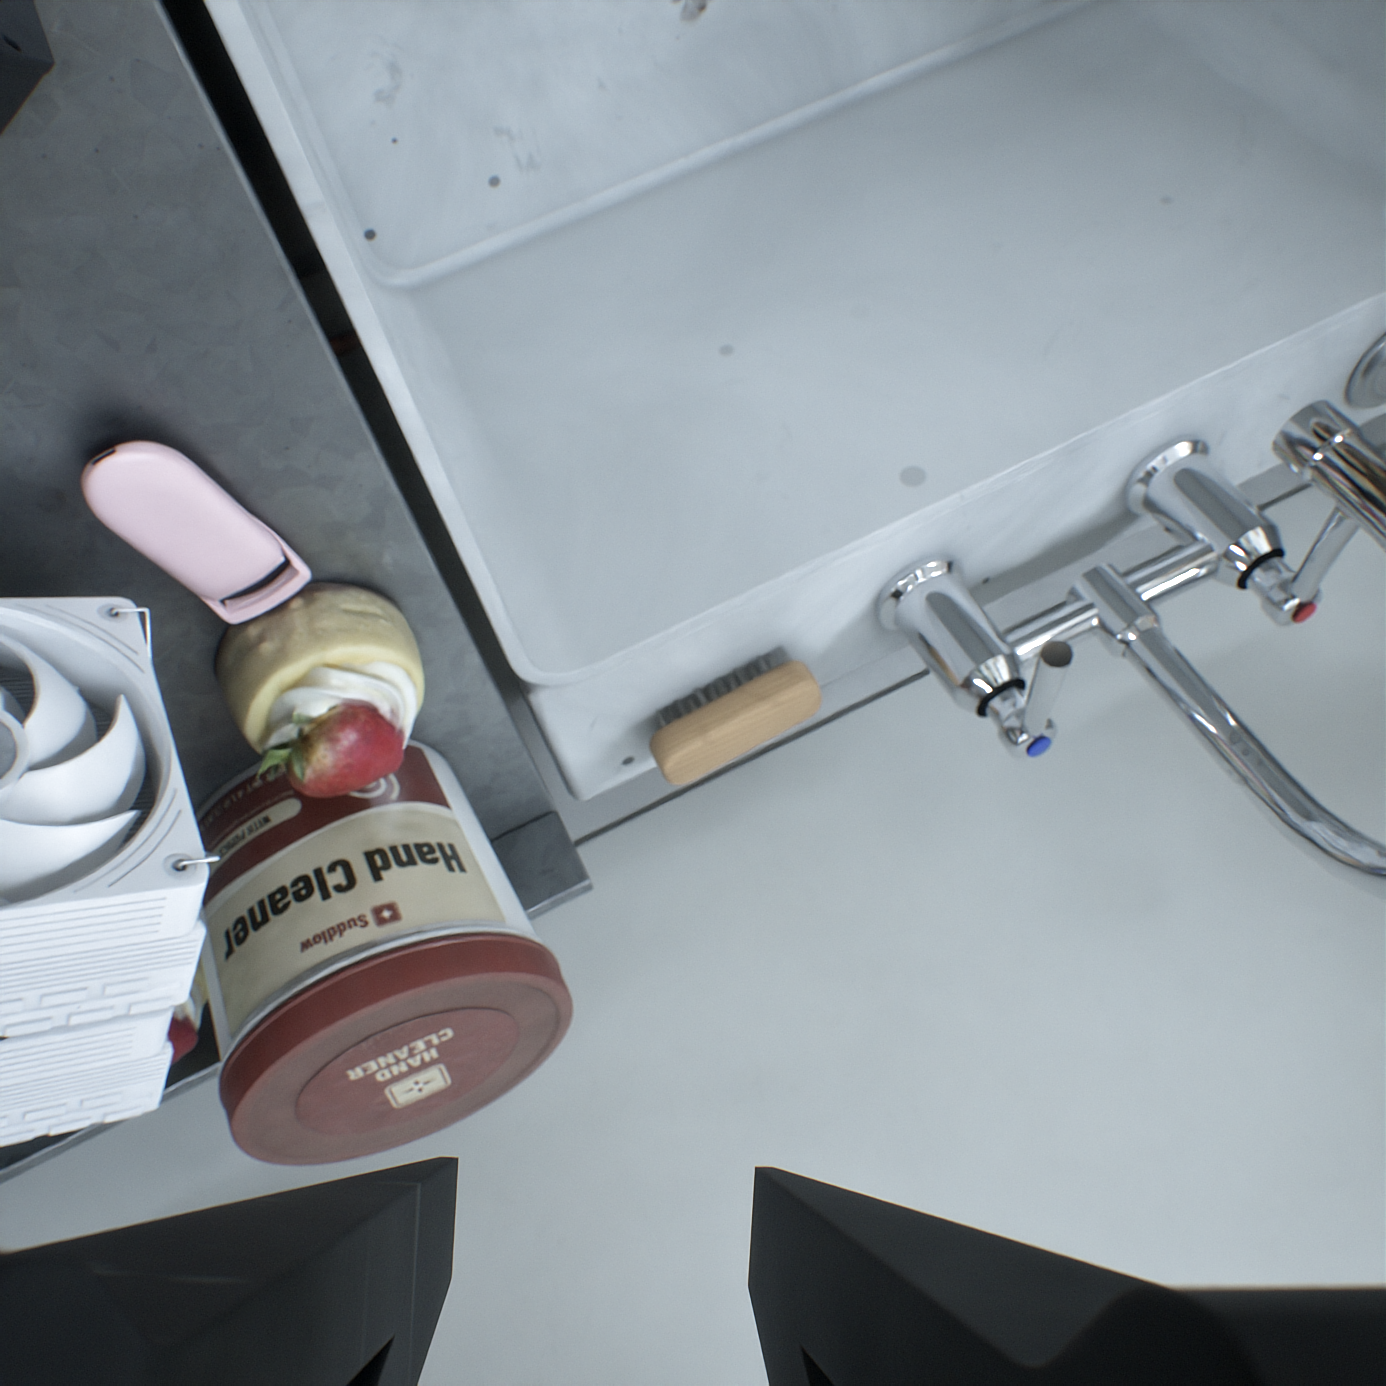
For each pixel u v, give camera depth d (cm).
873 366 71.5
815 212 78.3
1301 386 73.0
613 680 65.3
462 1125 71.3
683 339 74.2
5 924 34.3
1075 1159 65.8
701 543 66.7
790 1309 9.5
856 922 74.5
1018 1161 66.1
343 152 71.5
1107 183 76.5
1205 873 73.0
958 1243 8.1
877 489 67.1
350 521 50.2
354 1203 8.6
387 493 49.9
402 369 56.4
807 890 76.0
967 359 70.9
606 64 74.4
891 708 82.0
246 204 39.2
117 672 41.4
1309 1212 62.9
